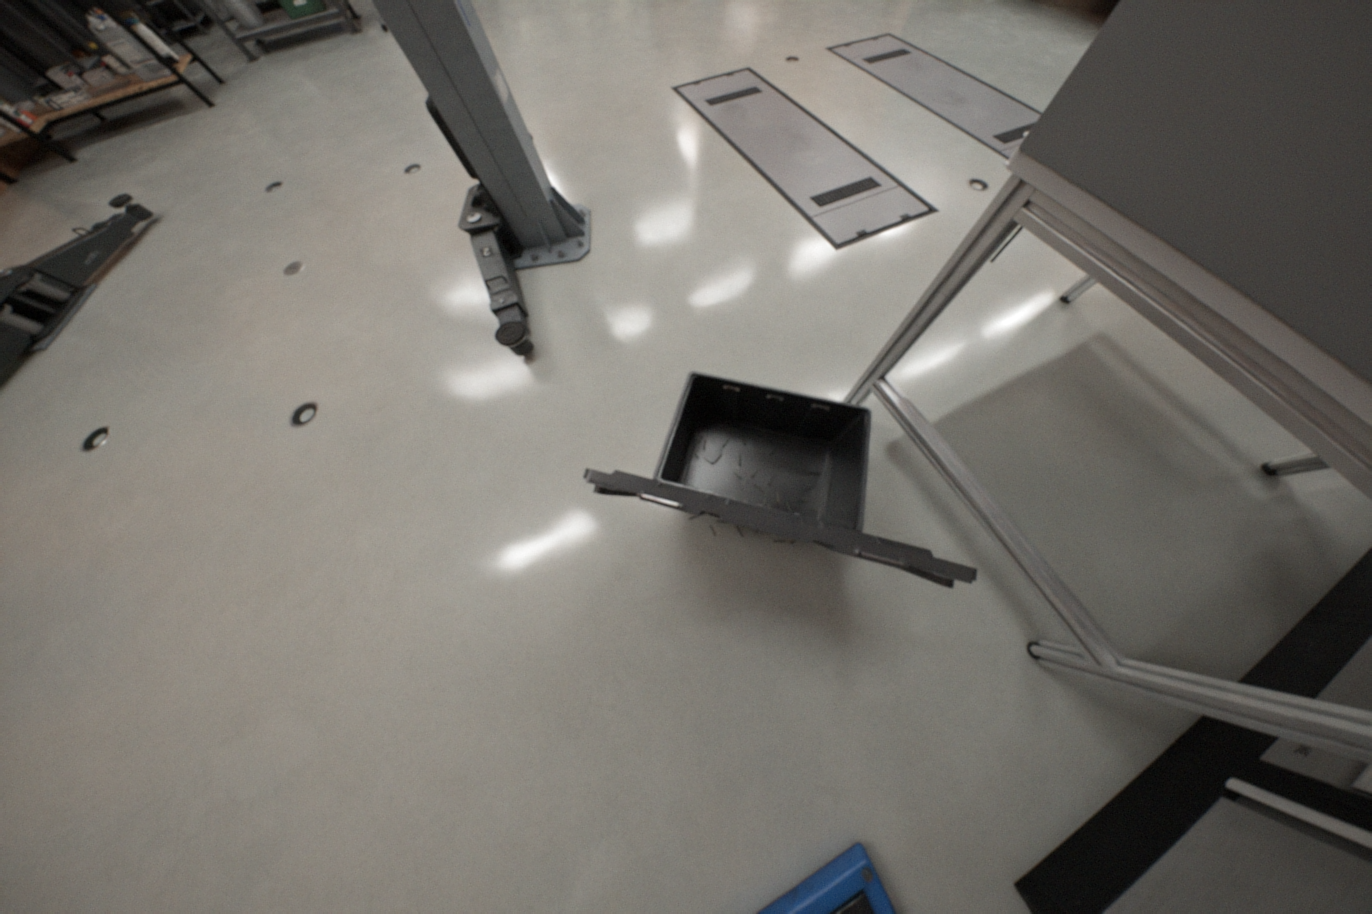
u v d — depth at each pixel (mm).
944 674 846
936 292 677
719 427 1152
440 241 1625
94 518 1094
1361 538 933
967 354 1247
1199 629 861
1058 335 1271
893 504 1028
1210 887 533
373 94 2380
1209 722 762
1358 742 379
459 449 1154
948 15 2644
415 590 971
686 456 1101
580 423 1180
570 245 1547
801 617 912
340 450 1169
